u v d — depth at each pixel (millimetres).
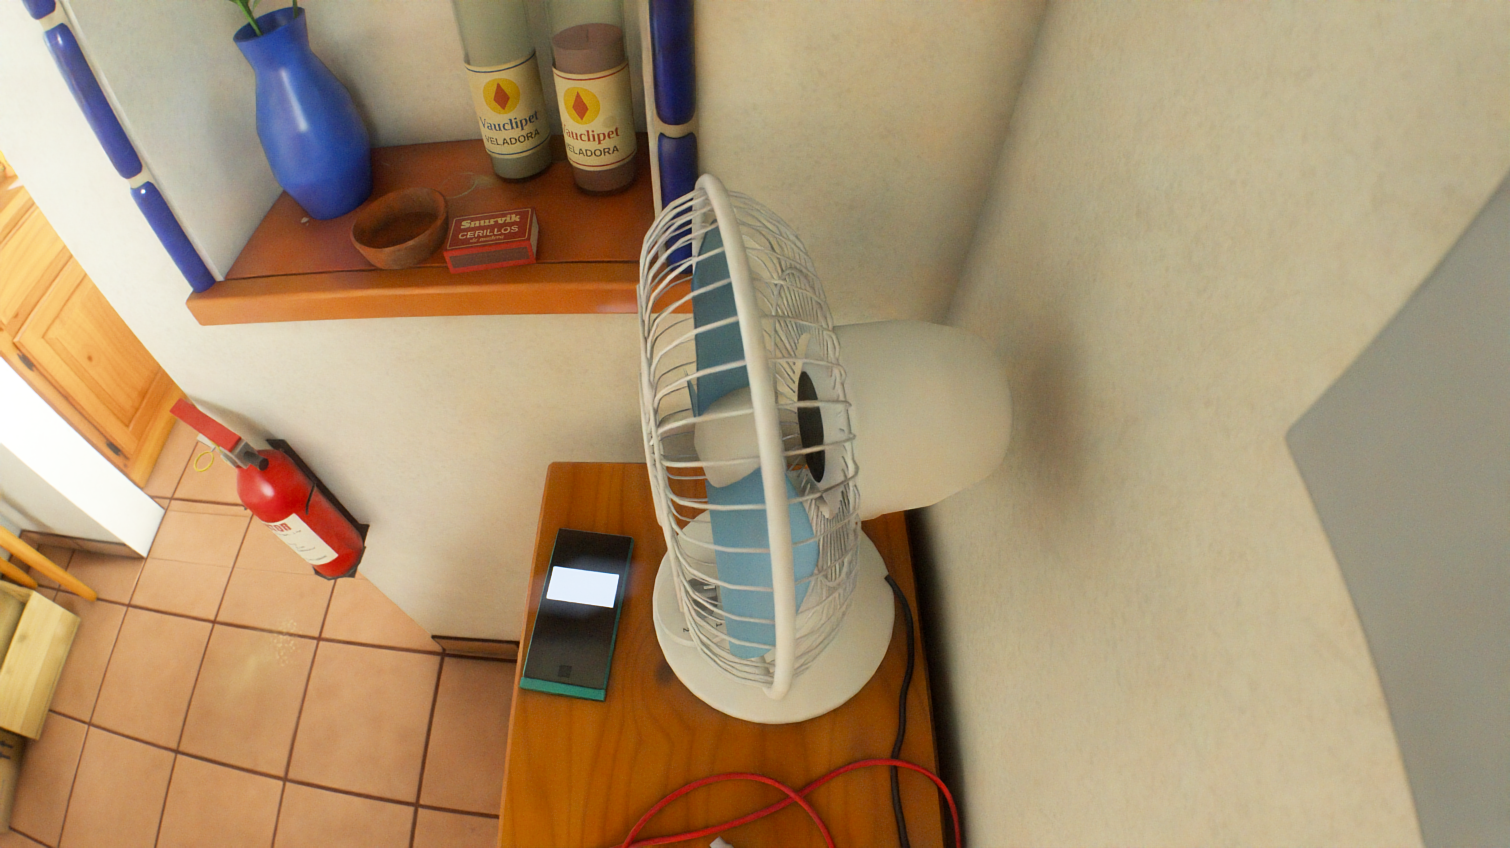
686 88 391
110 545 1366
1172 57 241
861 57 389
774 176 463
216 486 1582
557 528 606
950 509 568
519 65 494
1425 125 126
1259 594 202
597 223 549
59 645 1215
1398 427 81
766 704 506
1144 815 254
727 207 256
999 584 452
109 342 1384
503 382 643
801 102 415
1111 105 296
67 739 1115
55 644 1202
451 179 587
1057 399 372
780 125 429
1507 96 98
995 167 454
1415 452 78
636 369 633
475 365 621
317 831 1122
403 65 555
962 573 531
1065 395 362
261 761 1188
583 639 538
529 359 616
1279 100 183
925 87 405
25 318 1101
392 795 1191
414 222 539
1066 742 337
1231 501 221
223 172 489
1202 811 215
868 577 570
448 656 1383
